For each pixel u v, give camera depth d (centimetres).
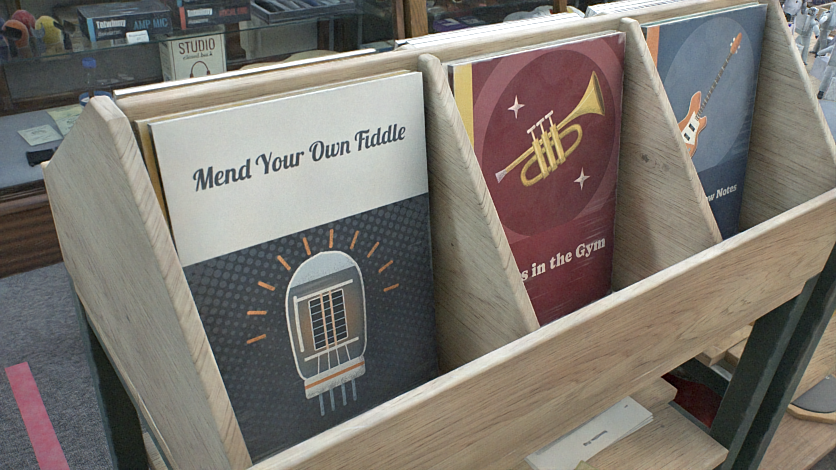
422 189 65.4
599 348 66.9
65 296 197.3
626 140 80.3
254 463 63.1
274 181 56.3
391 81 60.1
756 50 90.9
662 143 76.6
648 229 81.3
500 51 68.0
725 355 126.4
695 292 73.9
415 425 54.5
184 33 239.4
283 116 55.2
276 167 56.1
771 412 117.3
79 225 68.8
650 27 77.6
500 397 60.2
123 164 47.9
